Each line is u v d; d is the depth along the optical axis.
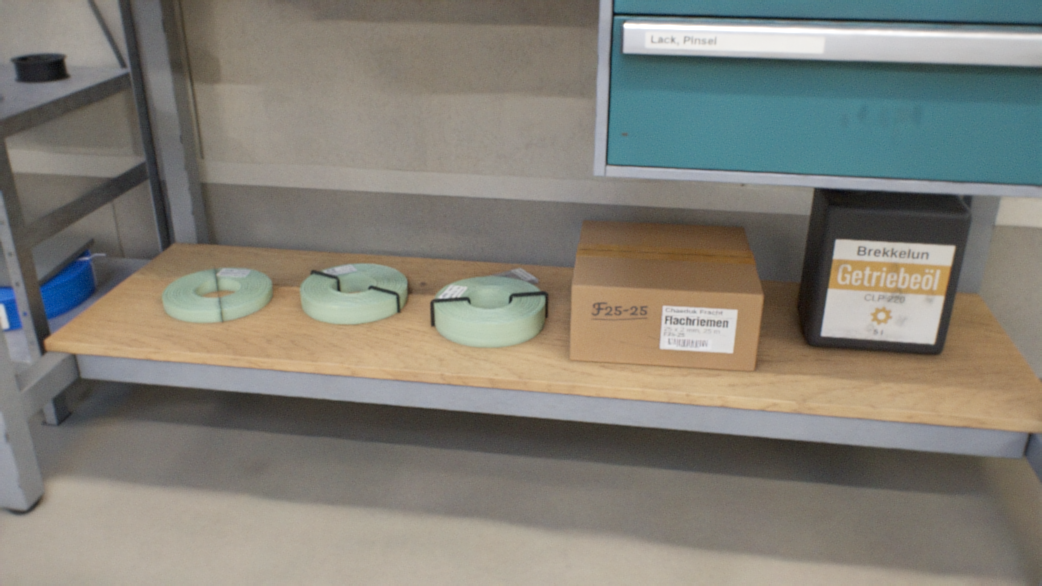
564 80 1.573
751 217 1.622
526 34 1.551
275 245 1.791
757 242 1.639
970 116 0.867
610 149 0.934
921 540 1.260
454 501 1.333
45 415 1.501
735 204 1.614
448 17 1.560
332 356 1.328
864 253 1.277
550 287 1.547
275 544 1.248
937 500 1.339
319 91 1.648
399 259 1.655
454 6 1.550
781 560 1.222
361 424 1.516
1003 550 1.242
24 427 1.274
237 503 1.328
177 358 1.344
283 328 1.407
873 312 1.311
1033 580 1.190
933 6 0.833
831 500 1.338
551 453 1.443
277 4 1.595
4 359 1.225
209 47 1.646
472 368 1.297
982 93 0.857
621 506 1.324
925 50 0.822
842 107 0.882
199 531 1.272
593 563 1.216
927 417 1.199
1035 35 0.806
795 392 1.241
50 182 1.810
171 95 1.609
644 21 0.871
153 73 1.597
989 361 1.321
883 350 1.336
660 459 1.429
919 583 1.184
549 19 1.535
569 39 1.544
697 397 1.239
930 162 0.890
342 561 1.218
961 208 1.242
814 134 0.896
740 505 1.327
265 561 1.217
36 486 1.308
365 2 1.570
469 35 1.567
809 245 1.373
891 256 1.273
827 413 1.219
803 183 0.919
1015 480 1.383
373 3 1.569
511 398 1.290
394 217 1.727
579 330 1.295
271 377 1.338
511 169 1.653
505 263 1.641
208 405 1.568
